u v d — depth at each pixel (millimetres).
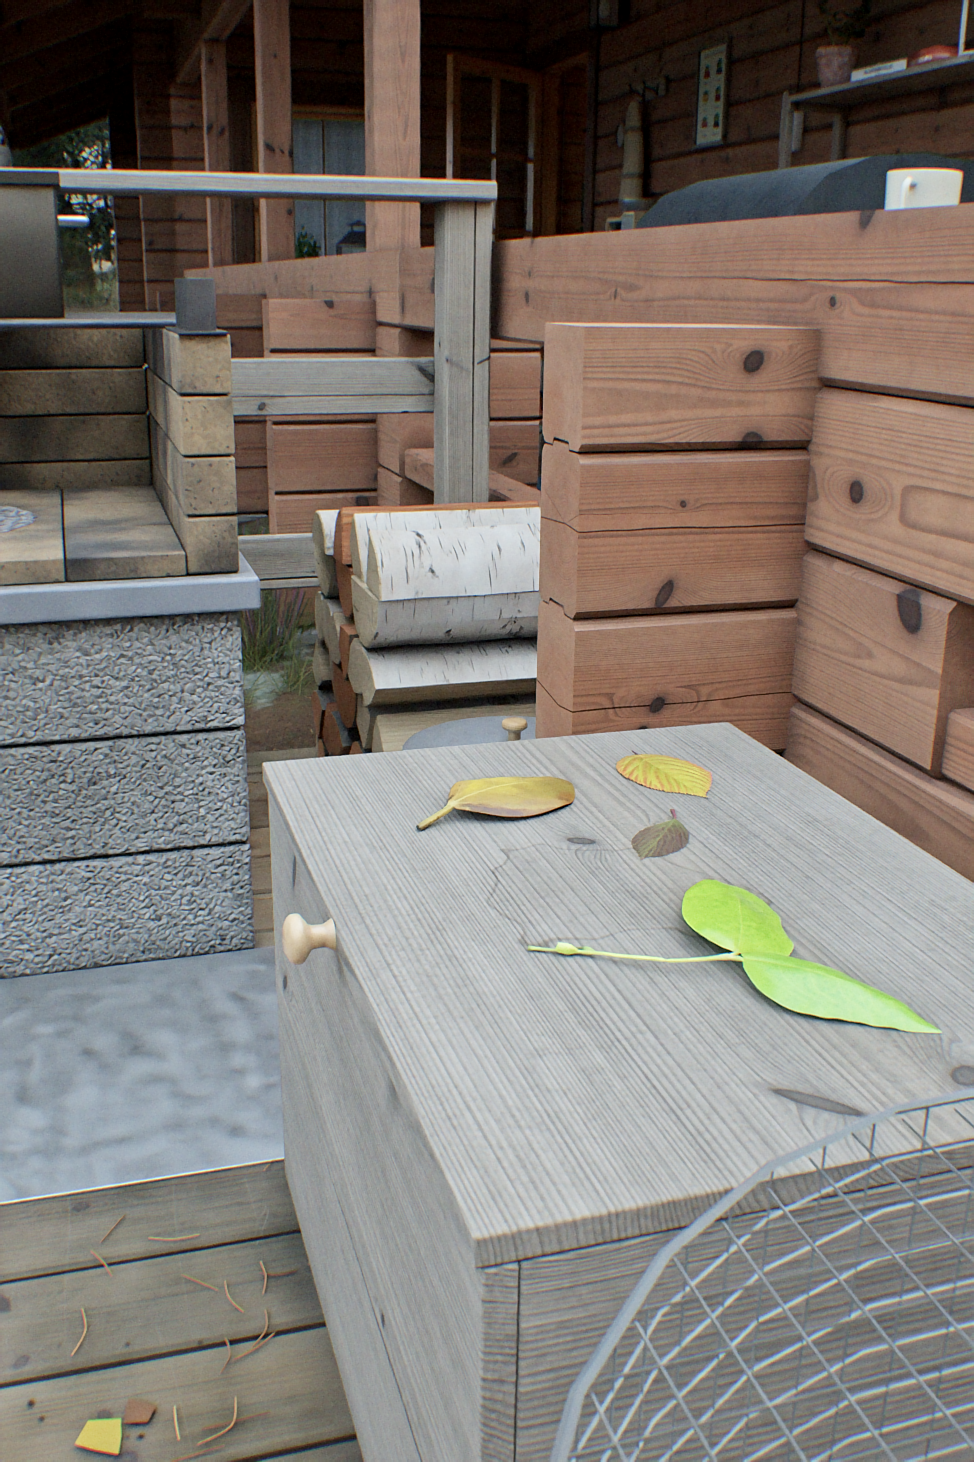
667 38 6110
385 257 3041
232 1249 1194
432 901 908
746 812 1068
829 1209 644
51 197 1628
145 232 7570
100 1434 988
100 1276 1157
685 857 983
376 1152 817
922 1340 693
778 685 1444
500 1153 644
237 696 1628
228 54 7416
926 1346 696
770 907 905
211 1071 1460
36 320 1617
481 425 2323
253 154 7619
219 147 6215
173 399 1580
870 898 920
